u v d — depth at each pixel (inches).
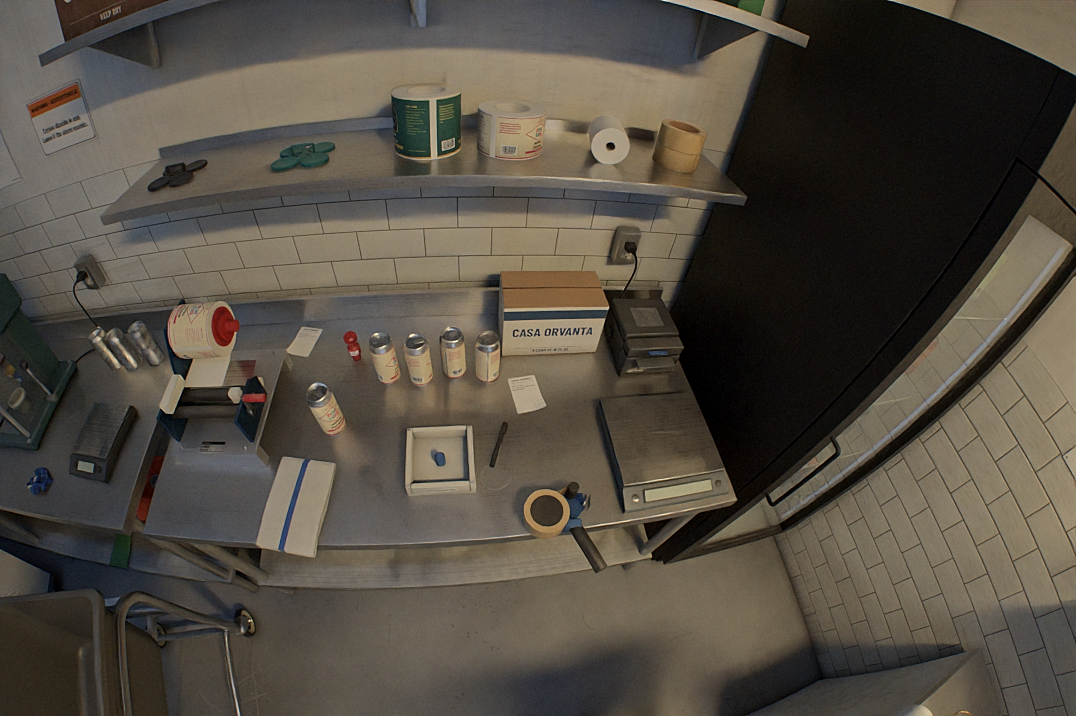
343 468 36.35
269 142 31.61
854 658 47.05
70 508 25.33
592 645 56.71
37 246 28.97
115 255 35.03
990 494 30.97
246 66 26.46
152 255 37.01
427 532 33.68
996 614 26.35
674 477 38.50
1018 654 21.59
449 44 30.00
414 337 40.81
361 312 48.89
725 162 43.04
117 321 39.94
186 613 33.66
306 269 44.61
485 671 52.24
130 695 19.27
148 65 21.61
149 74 23.05
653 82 35.24
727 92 36.49
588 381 47.56
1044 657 18.26
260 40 25.20
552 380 47.01
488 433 41.36
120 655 20.06
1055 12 14.26
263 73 27.49
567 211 45.58
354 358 44.74
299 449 36.77
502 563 55.29
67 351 37.66
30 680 14.33
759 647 57.13
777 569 67.24
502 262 49.57
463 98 34.06
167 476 31.44
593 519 36.52
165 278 39.87
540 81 34.00
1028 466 26.44
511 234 46.74
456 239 45.93
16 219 25.05
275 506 31.70
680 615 60.92
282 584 47.30
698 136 32.06
